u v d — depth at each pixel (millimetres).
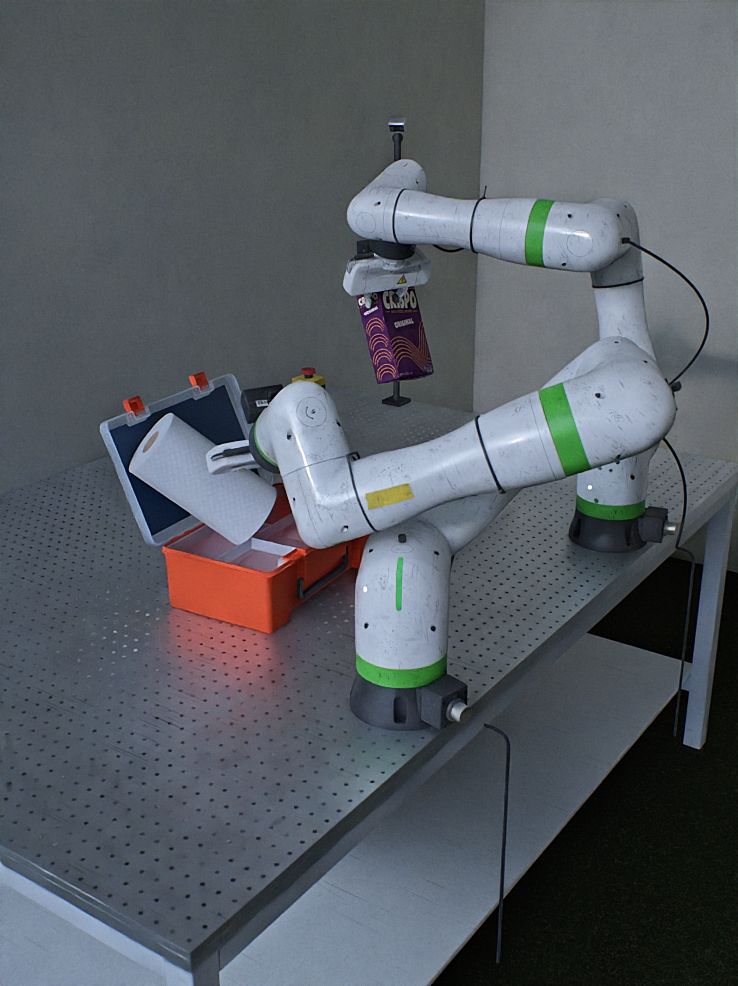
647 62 3609
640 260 2245
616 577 2106
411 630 1583
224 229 3005
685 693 3218
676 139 3630
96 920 1344
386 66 3458
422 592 1567
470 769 2483
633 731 2619
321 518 1550
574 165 3849
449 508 1715
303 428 1556
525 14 3787
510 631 1915
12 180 2422
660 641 3503
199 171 2883
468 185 4008
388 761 1561
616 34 3637
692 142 3605
